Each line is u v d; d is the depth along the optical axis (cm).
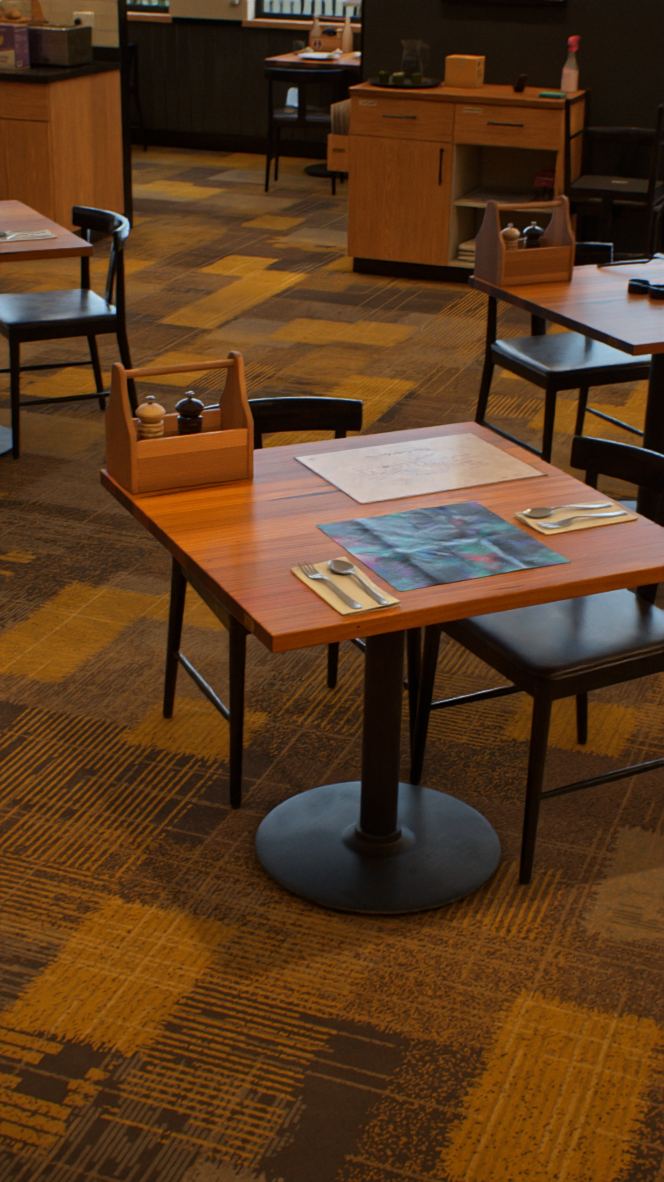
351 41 1114.7
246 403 320.3
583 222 816.7
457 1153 258.5
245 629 338.5
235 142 1182.1
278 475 326.1
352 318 747.0
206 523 301.2
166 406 617.6
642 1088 273.4
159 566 474.9
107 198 892.2
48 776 363.4
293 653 423.6
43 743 377.1
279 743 379.5
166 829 344.3
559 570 284.2
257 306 763.9
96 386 606.8
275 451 339.7
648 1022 289.3
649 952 308.3
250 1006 291.0
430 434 352.3
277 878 324.7
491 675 414.4
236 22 1149.1
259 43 1150.8
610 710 398.2
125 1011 289.0
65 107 835.7
